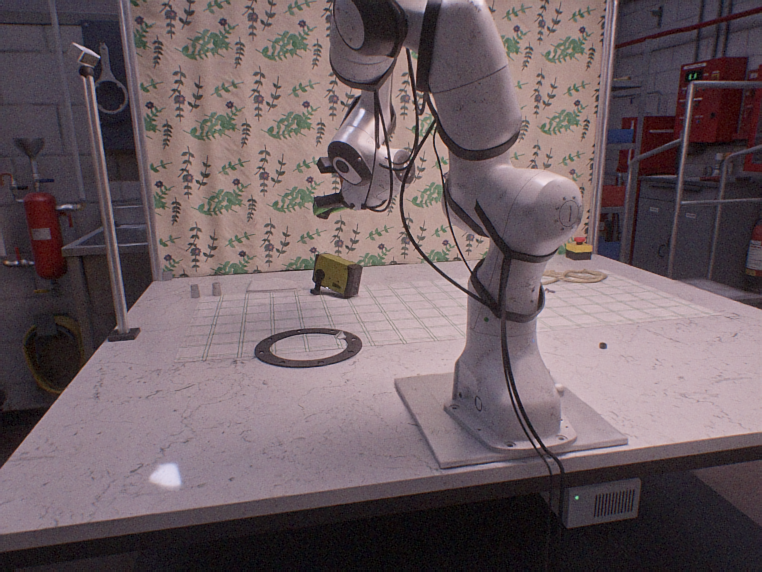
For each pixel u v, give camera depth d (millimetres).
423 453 806
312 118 1853
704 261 4180
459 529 1478
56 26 2089
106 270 1971
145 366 1140
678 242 4430
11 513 690
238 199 1875
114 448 833
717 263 4192
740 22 4210
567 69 1981
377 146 1087
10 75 2198
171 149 1788
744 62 4168
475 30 693
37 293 2423
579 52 1974
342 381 1052
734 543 1410
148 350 1228
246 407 955
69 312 2470
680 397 964
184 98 1764
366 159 1101
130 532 685
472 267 1968
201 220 1873
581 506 1464
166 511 688
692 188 4201
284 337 1285
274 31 1769
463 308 1488
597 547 1404
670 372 1067
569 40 1956
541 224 730
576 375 1061
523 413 705
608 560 1361
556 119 2028
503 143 768
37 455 818
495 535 1453
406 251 2036
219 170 1835
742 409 918
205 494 720
